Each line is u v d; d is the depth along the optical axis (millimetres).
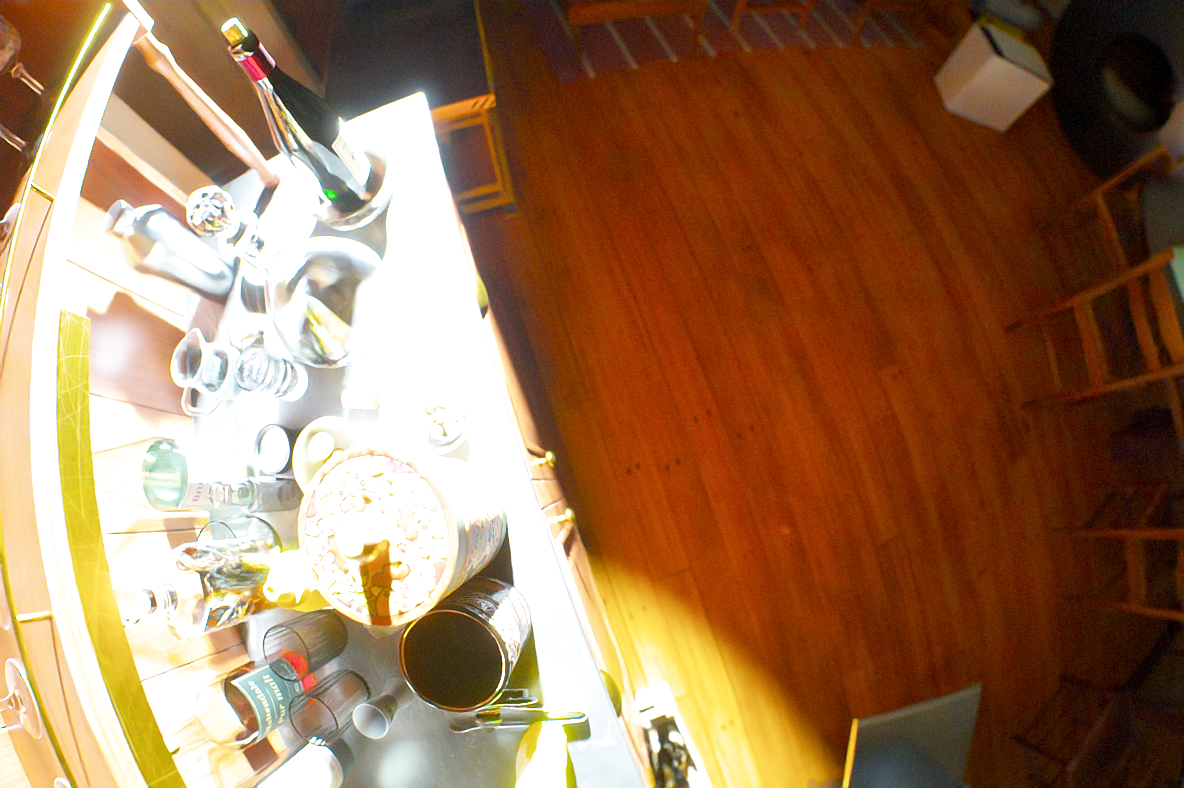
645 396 1483
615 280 1550
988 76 1447
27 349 162
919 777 1005
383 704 415
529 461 797
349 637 491
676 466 1446
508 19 1791
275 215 590
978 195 1668
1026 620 1338
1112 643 1290
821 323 1535
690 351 1510
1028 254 1624
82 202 344
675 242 1578
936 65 1828
